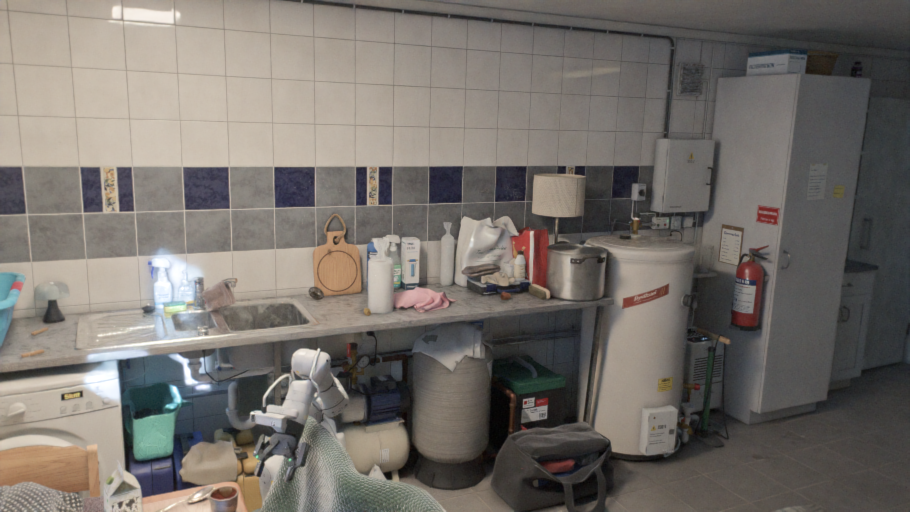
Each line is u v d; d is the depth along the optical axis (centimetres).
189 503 196.3
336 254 346.0
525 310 333.2
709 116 441.4
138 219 308.3
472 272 354.4
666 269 357.8
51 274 297.6
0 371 242.3
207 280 325.8
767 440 411.7
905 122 502.1
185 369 328.9
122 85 296.2
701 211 453.3
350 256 349.5
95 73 291.1
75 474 195.7
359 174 348.4
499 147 380.1
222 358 335.5
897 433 427.7
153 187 308.5
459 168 371.9
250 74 317.5
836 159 412.3
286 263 340.5
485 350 341.3
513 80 376.3
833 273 430.2
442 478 346.7
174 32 301.0
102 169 298.6
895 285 533.6
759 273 405.8
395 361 376.3
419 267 372.3
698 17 374.9
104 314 302.4
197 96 309.5
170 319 297.7
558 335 421.2
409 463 370.7
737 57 442.5
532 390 368.6
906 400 480.7
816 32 422.5
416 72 351.6
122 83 296.0
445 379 333.3
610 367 372.5
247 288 334.5
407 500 161.0
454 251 379.7
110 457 262.1
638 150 421.9
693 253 368.1
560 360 425.3
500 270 362.1
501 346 404.6
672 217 439.6
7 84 278.9
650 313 361.3
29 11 277.7
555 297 354.1
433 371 334.5
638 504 337.8
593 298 350.0
